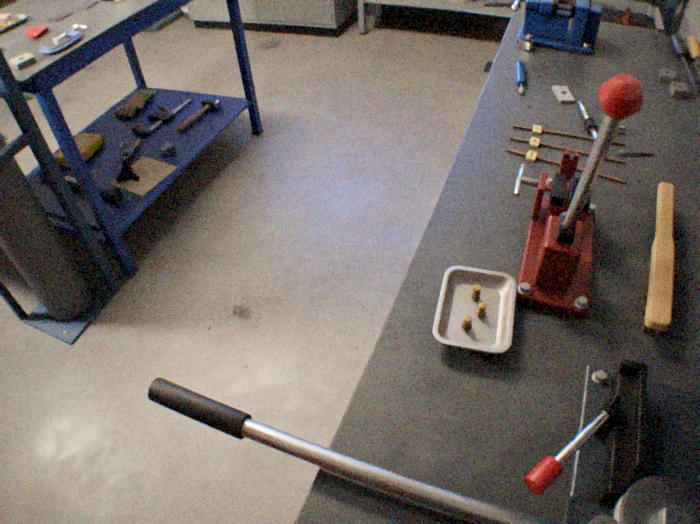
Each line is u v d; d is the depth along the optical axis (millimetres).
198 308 1773
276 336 1669
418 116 2588
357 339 1640
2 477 1342
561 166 724
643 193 735
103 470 1355
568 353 549
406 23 3537
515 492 446
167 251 1992
